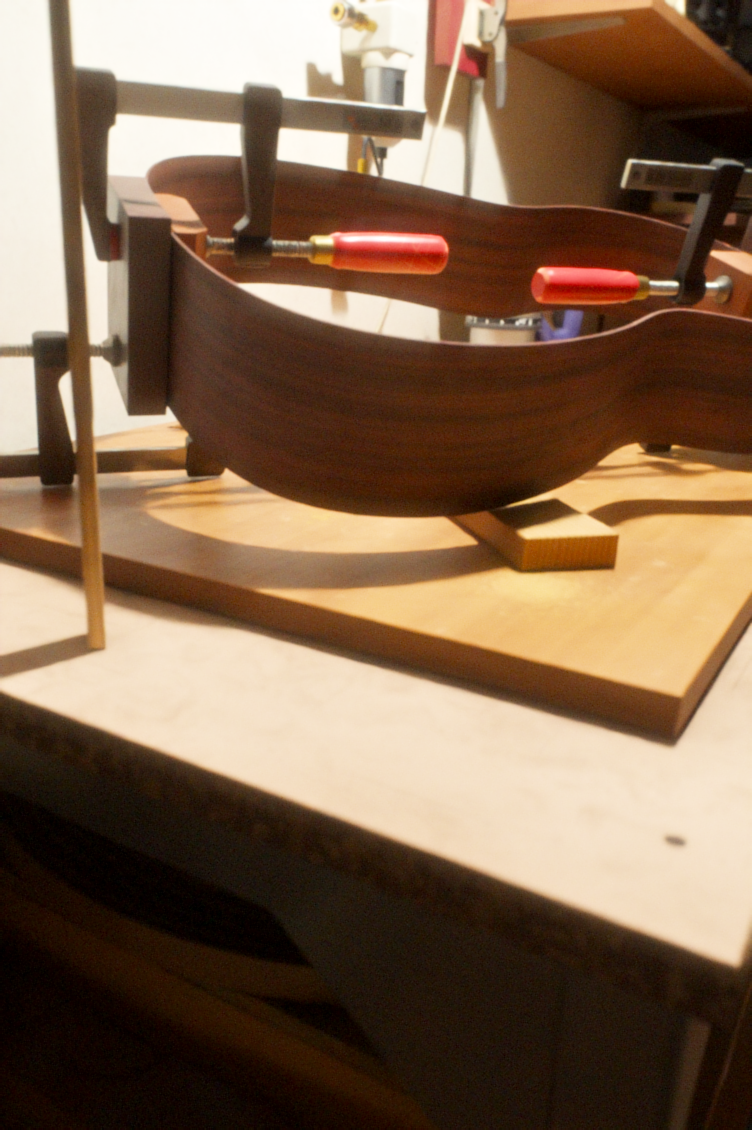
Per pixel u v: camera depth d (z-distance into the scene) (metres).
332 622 0.446
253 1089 0.489
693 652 0.410
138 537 0.540
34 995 0.557
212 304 0.511
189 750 0.353
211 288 0.508
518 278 0.823
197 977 0.480
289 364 0.487
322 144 1.057
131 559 0.504
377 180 0.784
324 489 0.518
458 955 0.318
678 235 0.834
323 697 0.399
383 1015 0.348
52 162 0.760
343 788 0.332
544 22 1.243
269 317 0.481
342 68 1.062
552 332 1.363
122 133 0.815
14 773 0.424
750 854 0.303
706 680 0.413
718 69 1.502
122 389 0.604
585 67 1.525
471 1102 0.337
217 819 0.345
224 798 0.340
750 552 0.555
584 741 0.370
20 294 0.758
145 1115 0.483
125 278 0.554
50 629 0.458
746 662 0.450
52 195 0.766
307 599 0.455
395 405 0.489
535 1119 0.324
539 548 0.504
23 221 0.748
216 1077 0.503
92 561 0.422
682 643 0.419
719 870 0.295
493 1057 0.326
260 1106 0.490
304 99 0.565
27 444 0.791
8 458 0.627
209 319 0.518
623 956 0.271
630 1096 0.297
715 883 0.288
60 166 0.371
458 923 0.315
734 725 0.388
